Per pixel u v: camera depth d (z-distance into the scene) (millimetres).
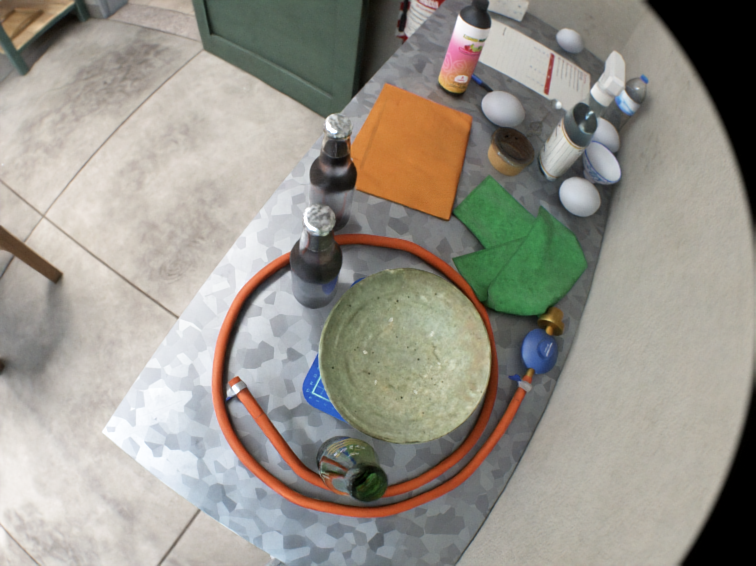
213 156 1689
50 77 1934
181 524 1297
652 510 195
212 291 553
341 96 1511
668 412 241
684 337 260
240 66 1806
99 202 1651
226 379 521
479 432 478
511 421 492
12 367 1463
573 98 650
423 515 465
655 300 340
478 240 563
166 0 2086
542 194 584
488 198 572
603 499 268
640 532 193
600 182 551
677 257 317
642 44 572
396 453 489
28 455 1363
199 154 1695
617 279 460
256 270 559
